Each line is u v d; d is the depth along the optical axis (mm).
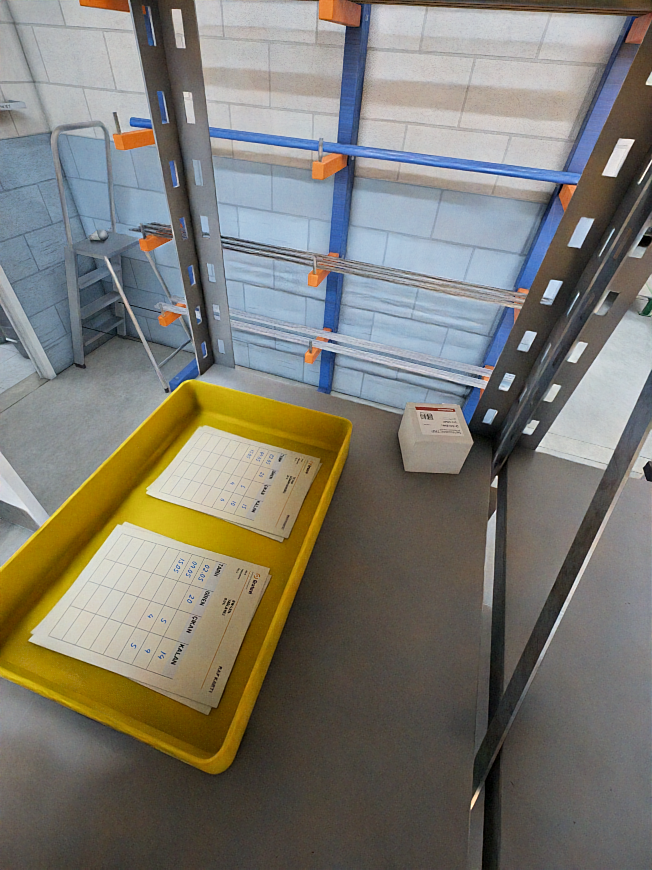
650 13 1002
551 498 413
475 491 414
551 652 304
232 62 1620
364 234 1879
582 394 2700
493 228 1682
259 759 249
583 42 1265
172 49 332
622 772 254
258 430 457
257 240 2086
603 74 1280
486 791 263
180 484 393
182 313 2177
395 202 1746
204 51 1629
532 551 367
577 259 329
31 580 304
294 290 2202
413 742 259
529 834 231
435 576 344
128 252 2429
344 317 2204
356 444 455
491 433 472
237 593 318
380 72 1482
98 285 2651
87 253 2033
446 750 257
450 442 396
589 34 1250
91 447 2111
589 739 266
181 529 359
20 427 2189
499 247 1720
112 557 334
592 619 324
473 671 291
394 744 258
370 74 1496
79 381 2506
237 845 222
